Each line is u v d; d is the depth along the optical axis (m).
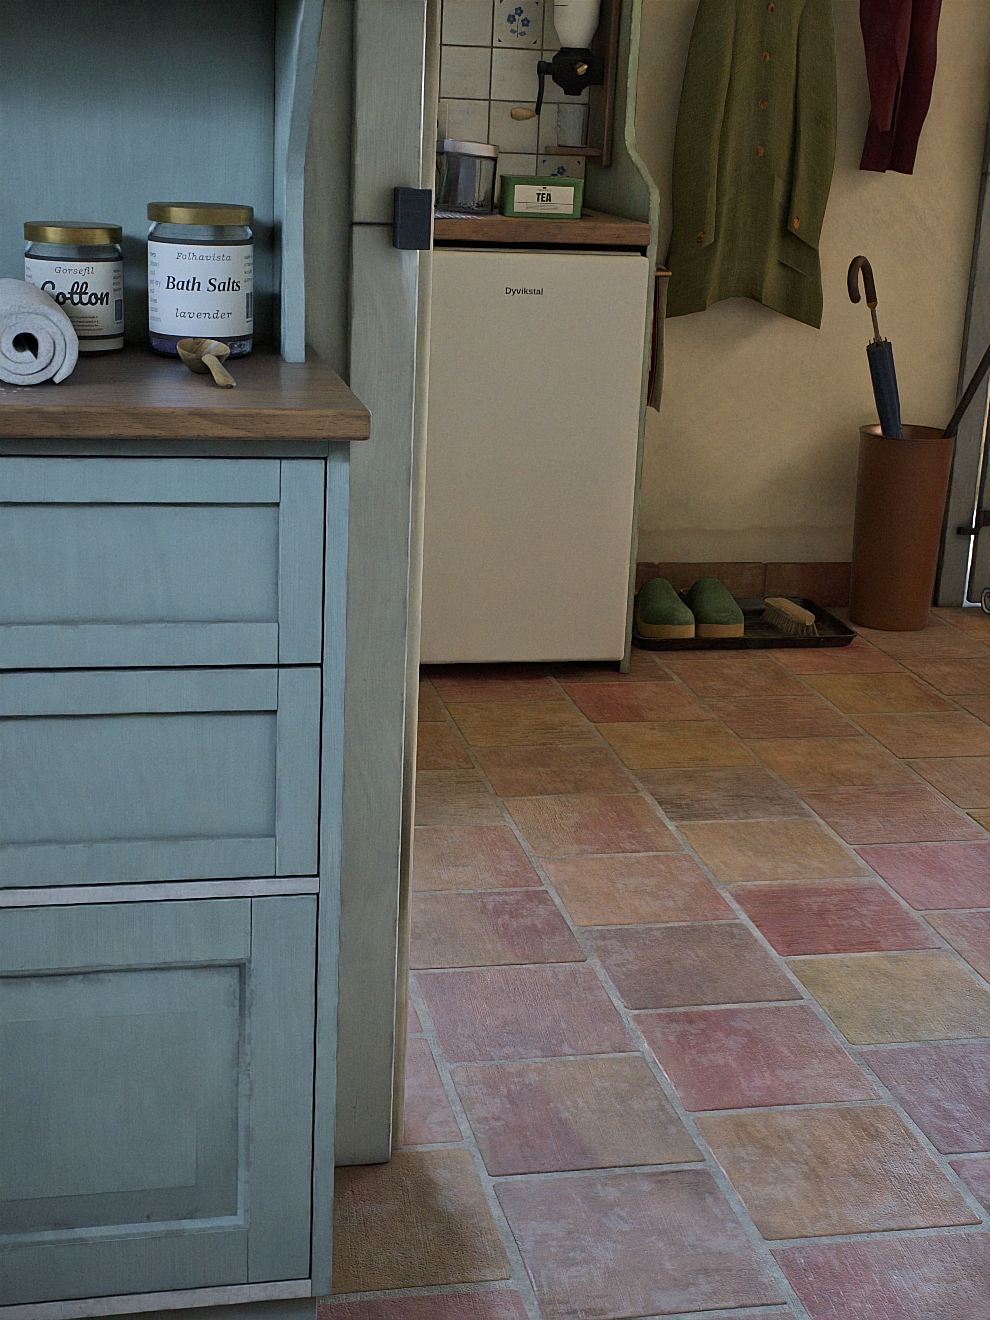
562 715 3.689
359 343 1.857
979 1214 2.078
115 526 1.520
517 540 3.796
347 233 1.843
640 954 2.667
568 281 3.671
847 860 3.037
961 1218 2.066
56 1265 1.683
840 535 4.552
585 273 3.674
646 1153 2.163
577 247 3.801
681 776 3.382
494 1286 1.913
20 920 1.588
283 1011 1.660
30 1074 1.629
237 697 1.572
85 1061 1.636
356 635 1.939
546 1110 2.245
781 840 3.107
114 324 1.722
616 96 3.930
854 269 4.048
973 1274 1.969
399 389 1.877
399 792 1.996
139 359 1.708
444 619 3.811
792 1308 1.901
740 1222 2.040
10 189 1.755
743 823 3.173
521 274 3.649
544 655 3.876
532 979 2.575
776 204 4.187
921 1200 2.096
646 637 4.211
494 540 3.786
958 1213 2.075
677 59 4.160
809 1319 1.885
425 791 3.253
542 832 3.094
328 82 1.800
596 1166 2.132
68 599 1.529
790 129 4.163
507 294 3.654
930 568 4.380
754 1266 1.963
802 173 4.185
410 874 2.061
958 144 4.343
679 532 4.467
